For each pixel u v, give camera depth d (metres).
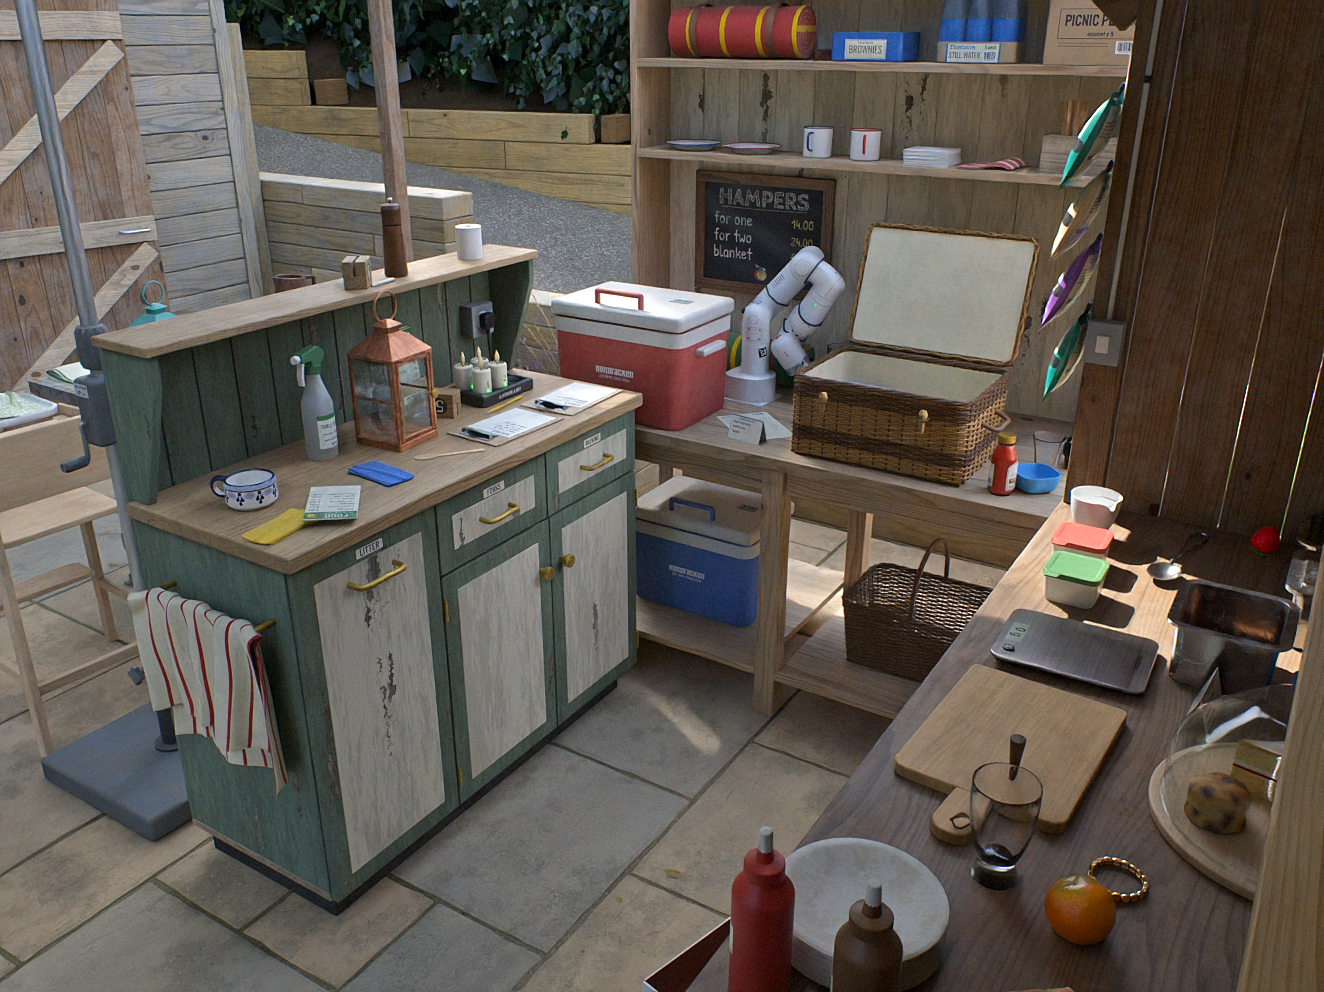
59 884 2.507
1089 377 2.127
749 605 3.261
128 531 2.638
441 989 2.232
